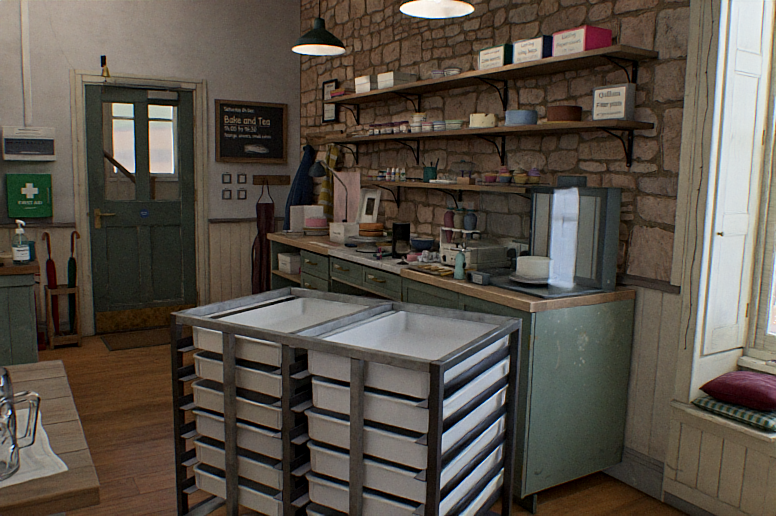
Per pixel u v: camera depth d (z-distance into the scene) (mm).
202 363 2227
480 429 2065
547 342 2529
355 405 1838
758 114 2589
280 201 5945
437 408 1700
